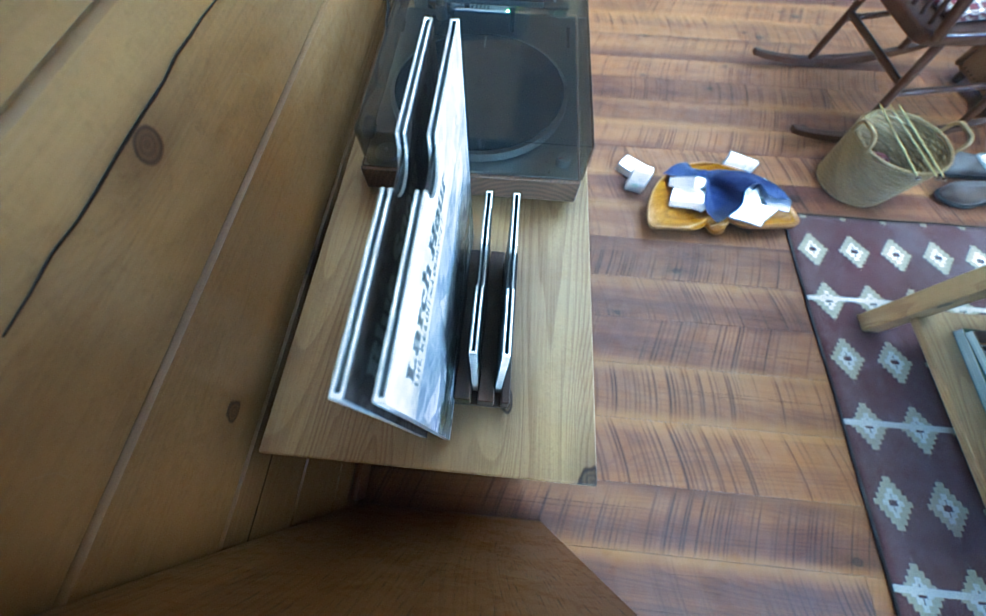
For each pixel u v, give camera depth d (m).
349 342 0.198
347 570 0.412
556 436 0.483
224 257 0.420
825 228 1.303
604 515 0.953
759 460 1.006
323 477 0.739
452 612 0.327
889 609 0.876
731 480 0.987
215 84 0.387
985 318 1.026
